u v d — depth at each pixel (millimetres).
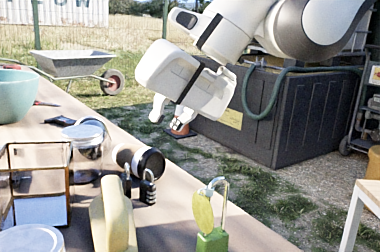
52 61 3863
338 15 432
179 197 606
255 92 2858
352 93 3220
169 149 3023
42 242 330
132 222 466
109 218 400
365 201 894
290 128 2769
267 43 542
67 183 481
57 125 921
